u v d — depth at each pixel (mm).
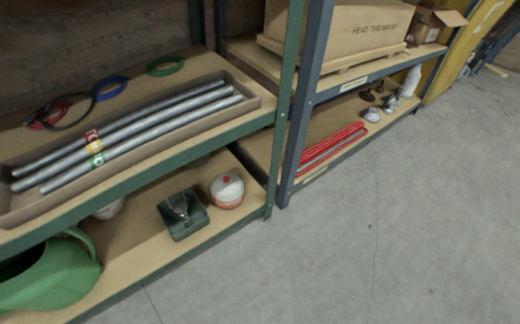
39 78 481
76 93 524
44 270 435
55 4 420
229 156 931
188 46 715
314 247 850
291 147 687
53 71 491
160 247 687
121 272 622
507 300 723
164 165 415
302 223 908
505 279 772
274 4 569
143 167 395
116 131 405
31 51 442
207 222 732
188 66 619
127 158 376
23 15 407
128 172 386
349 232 893
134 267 638
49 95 517
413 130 1328
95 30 498
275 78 606
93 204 357
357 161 1127
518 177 1162
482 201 1024
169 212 761
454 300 719
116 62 596
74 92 538
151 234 710
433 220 941
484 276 777
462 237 889
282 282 765
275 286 756
